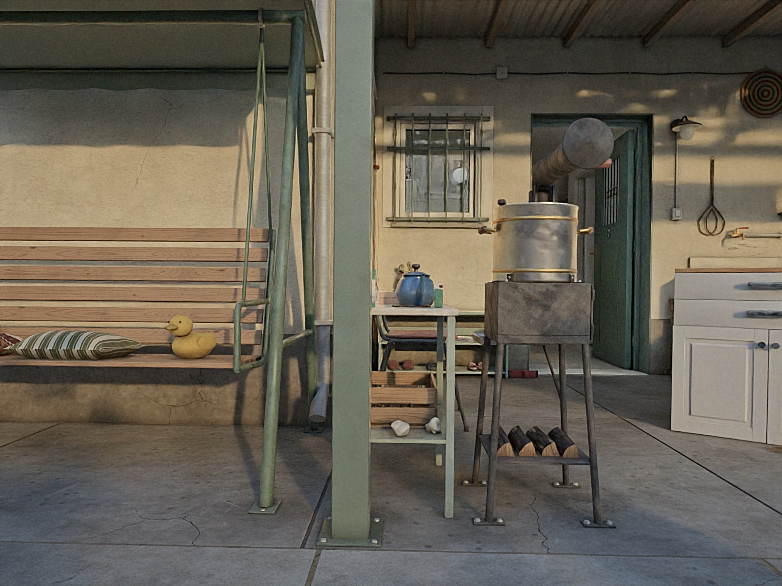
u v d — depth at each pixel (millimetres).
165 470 2039
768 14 3845
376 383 2092
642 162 4573
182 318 1959
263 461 1720
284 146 1985
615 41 4393
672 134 4393
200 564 1350
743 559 1400
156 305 2707
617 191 4960
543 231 1621
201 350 2002
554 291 1616
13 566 1332
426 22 4186
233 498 1776
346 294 1477
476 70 4427
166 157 2693
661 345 4423
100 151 2702
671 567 1357
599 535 1534
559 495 1828
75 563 1349
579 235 6843
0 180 2718
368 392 1481
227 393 2704
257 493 1821
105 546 1438
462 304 4461
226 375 2703
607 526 1581
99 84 2646
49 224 2715
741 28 4119
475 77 4428
